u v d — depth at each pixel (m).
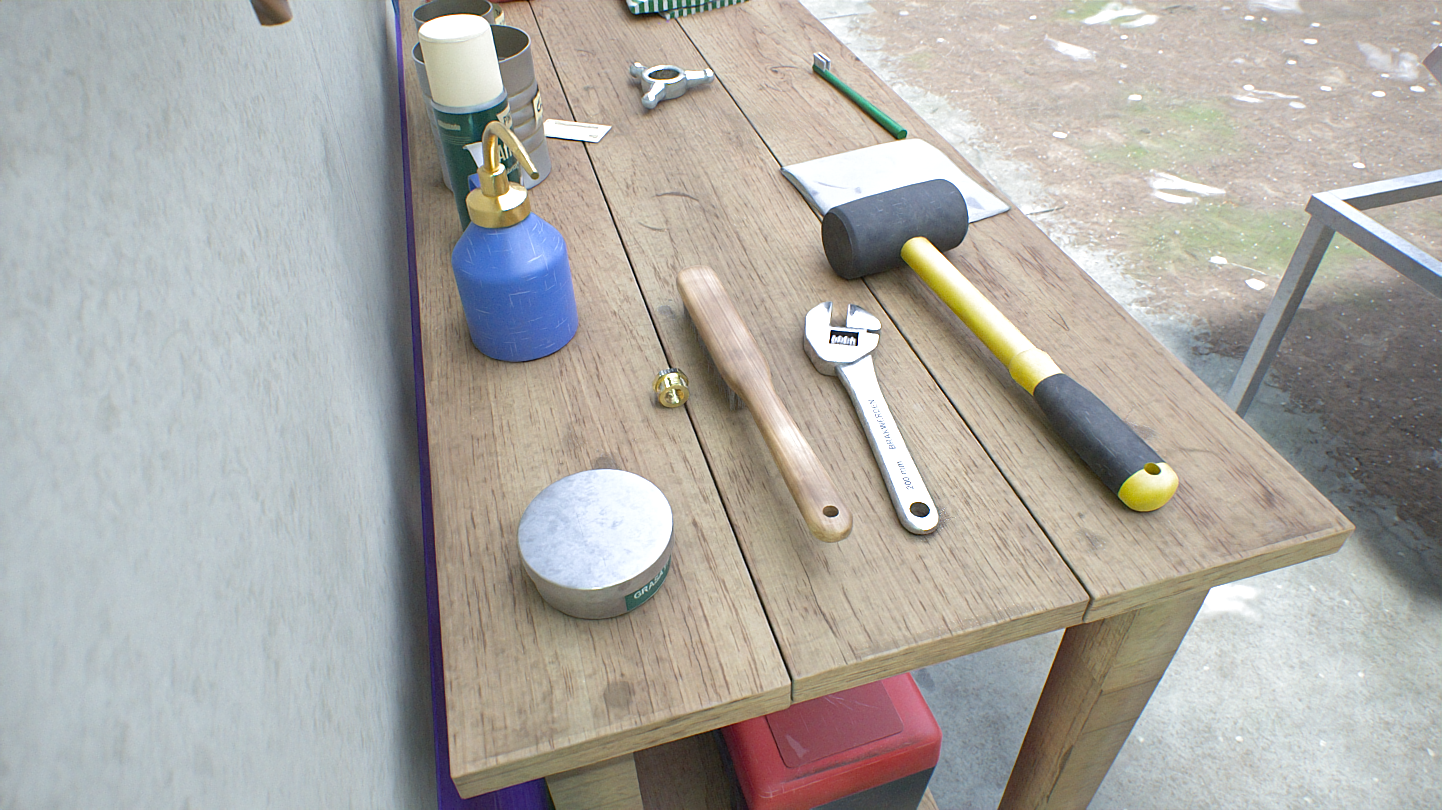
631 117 0.926
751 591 0.487
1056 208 2.377
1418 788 1.230
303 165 0.532
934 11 3.473
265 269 0.404
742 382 0.559
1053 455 0.554
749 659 0.456
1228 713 1.318
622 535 0.475
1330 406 1.786
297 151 0.523
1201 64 3.028
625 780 0.534
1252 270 2.140
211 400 0.304
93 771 0.191
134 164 0.281
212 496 0.287
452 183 0.707
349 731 0.382
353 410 0.526
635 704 0.440
